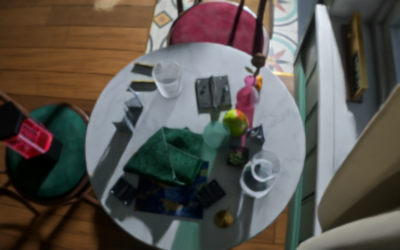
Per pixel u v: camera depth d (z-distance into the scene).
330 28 1.236
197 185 0.951
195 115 1.012
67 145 1.256
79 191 1.236
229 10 1.425
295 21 1.970
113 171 0.965
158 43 1.926
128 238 1.622
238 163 0.930
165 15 1.983
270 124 1.003
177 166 0.947
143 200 0.939
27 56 1.920
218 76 1.042
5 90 1.856
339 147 1.102
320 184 1.068
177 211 0.931
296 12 1.990
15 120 0.944
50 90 1.850
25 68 1.896
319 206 0.832
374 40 1.206
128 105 0.966
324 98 1.152
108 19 1.982
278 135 0.993
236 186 0.952
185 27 1.400
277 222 1.643
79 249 1.602
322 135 1.114
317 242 0.635
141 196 0.942
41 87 1.857
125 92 1.034
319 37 1.223
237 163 0.931
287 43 1.925
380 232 0.319
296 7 2.001
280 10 1.993
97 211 1.659
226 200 0.941
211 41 1.380
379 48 1.166
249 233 0.915
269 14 1.971
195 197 0.942
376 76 1.178
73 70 1.884
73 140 1.262
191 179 0.942
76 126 1.281
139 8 2.001
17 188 1.233
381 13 1.137
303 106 1.626
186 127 0.994
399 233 0.272
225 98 1.021
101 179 0.958
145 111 1.016
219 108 1.018
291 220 1.542
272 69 1.876
